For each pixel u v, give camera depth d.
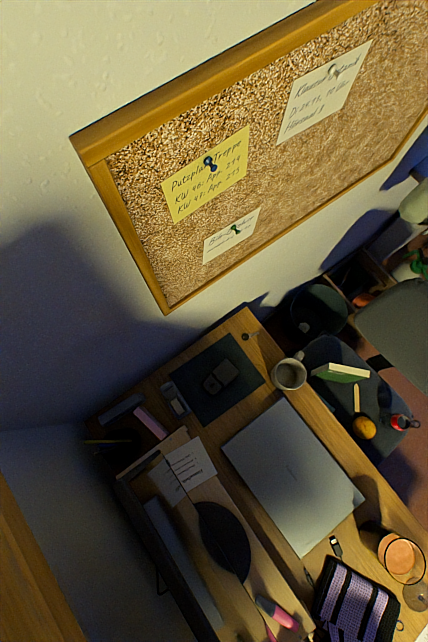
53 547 0.541
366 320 0.999
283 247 0.781
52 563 0.517
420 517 1.483
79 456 0.833
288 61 0.273
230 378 0.893
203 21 0.213
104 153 0.227
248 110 0.291
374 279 1.666
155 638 0.635
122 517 0.833
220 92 0.255
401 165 0.838
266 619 0.701
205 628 0.370
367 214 1.092
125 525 0.820
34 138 0.207
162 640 0.652
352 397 1.143
